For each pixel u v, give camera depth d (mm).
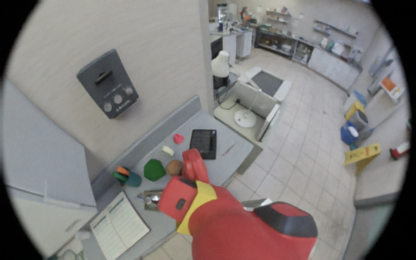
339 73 1958
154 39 278
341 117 1537
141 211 355
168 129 532
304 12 1879
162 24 261
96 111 260
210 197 137
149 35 259
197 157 217
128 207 352
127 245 252
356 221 455
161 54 328
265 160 1328
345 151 1118
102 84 197
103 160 350
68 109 184
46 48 78
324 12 1406
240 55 2937
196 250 71
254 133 756
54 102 144
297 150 1330
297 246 52
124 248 241
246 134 758
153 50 300
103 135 313
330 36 1762
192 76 489
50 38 75
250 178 1226
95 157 315
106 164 368
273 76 846
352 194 709
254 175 1240
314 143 1339
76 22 101
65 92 161
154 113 450
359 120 1019
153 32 260
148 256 717
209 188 158
